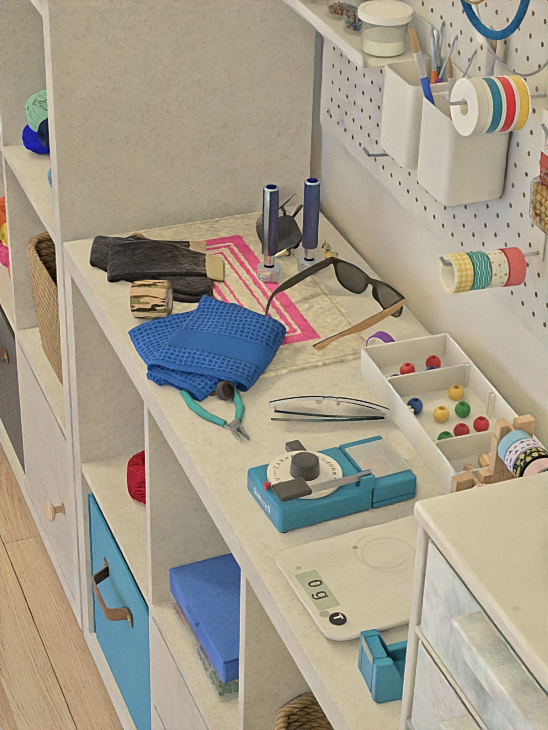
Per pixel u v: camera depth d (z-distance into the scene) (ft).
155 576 7.094
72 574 8.836
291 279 7.040
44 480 9.127
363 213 7.505
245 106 7.545
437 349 6.663
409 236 7.067
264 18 7.344
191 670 6.826
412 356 6.637
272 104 7.594
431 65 6.258
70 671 8.601
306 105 7.667
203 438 6.182
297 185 7.884
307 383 6.529
